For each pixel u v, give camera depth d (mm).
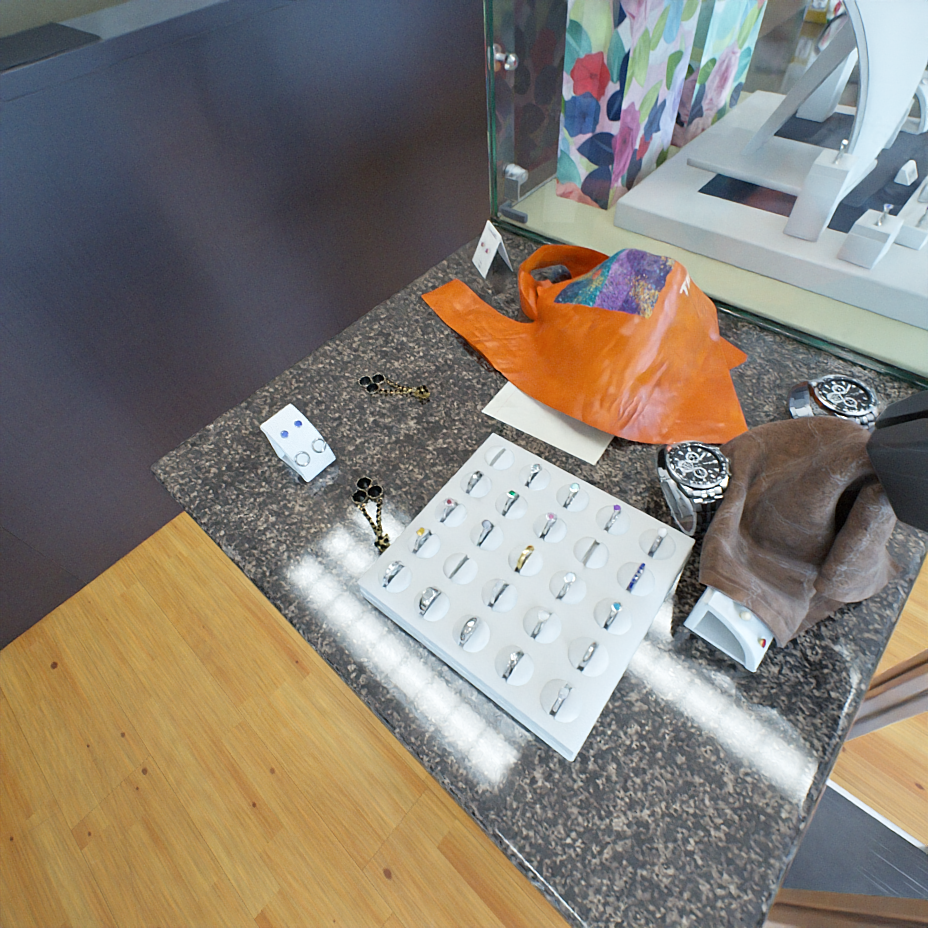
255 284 1433
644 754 349
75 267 1105
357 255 1643
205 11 1053
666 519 452
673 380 522
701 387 534
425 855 1067
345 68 1322
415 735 368
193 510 504
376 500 491
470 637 374
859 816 847
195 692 1303
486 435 526
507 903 1011
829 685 364
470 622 367
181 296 1300
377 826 1104
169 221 1195
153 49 1022
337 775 1167
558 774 347
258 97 1205
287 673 1311
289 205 1392
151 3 1110
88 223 1084
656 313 476
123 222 1129
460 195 1851
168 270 1246
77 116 988
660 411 511
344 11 1252
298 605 434
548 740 350
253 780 1175
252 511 495
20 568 1338
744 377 542
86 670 1361
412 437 533
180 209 1200
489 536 421
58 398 1206
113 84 1004
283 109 1259
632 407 493
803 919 540
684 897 305
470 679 378
